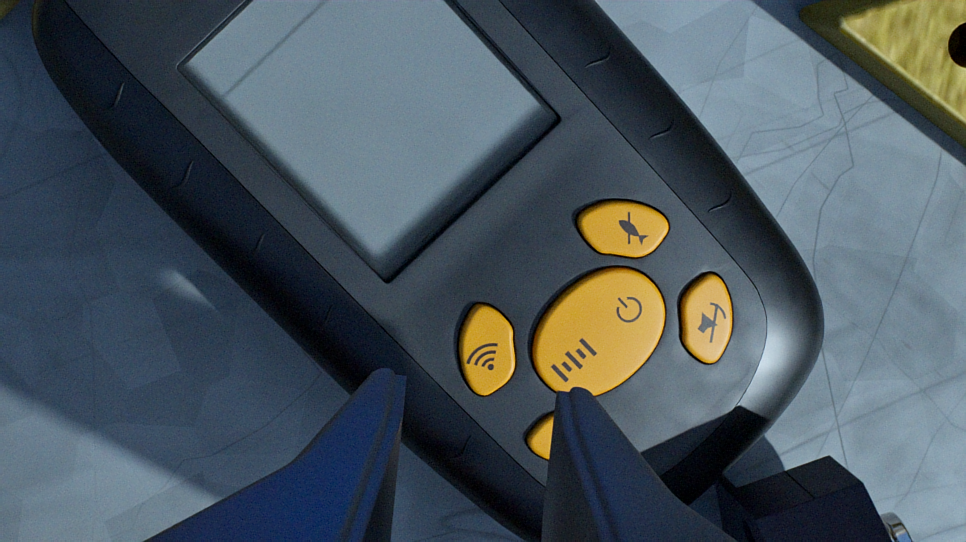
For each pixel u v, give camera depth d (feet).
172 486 1.092
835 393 1.148
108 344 1.072
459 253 1.001
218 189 0.980
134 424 1.083
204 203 0.984
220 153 0.974
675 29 1.094
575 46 0.997
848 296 1.139
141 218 1.063
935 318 1.151
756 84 1.108
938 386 1.158
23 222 1.053
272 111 0.981
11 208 1.051
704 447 1.053
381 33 0.983
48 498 1.082
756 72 1.106
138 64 0.964
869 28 1.047
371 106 0.988
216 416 1.089
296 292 0.998
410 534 1.120
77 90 0.974
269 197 0.980
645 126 1.010
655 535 0.469
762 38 1.104
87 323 1.069
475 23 0.984
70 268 1.062
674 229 1.018
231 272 1.006
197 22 0.964
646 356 1.022
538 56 0.990
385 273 1.002
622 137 1.004
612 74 1.005
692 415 1.044
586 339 1.012
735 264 1.031
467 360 1.006
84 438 1.079
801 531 1.012
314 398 1.097
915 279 1.144
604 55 1.004
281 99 0.981
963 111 1.064
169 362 1.080
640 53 1.025
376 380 0.569
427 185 0.998
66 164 1.052
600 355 1.016
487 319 1.003
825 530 1.011
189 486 1.094
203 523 0.447
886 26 1.049
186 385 1.084
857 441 1.156
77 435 1.078
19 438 1.073
